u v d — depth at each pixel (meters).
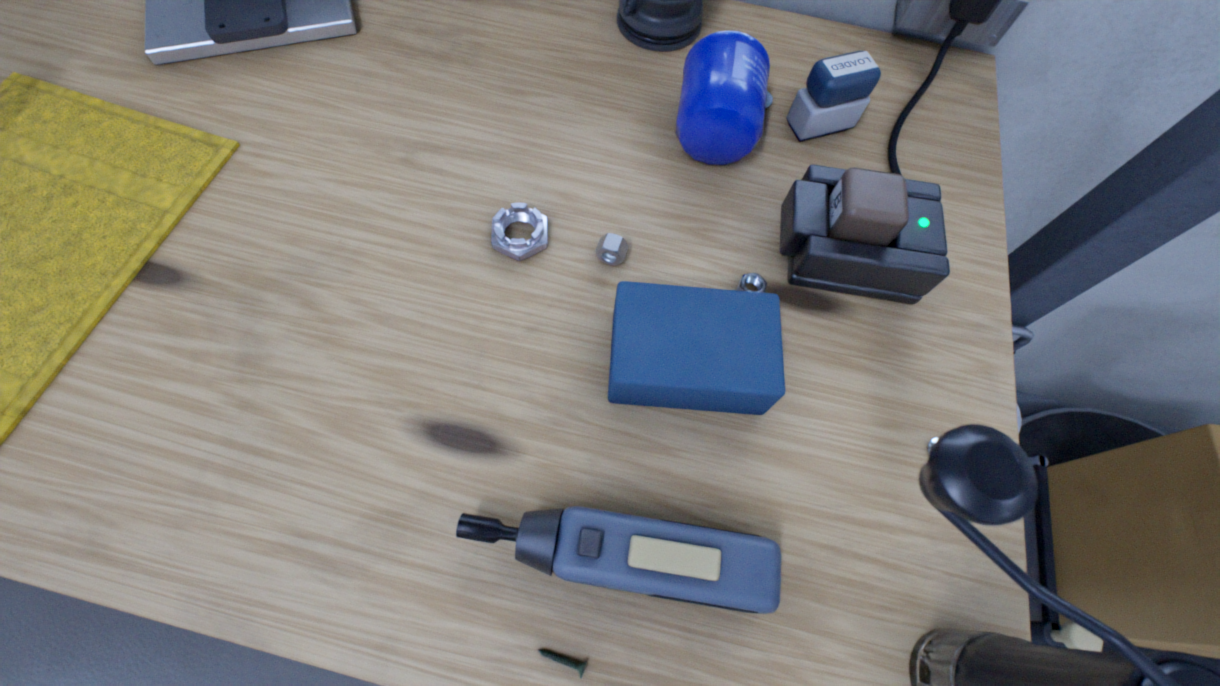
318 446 0.394
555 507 0.386
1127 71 0.598
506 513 0.382
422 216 0.477
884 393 0.432
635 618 0.360
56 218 0.454
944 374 0.441
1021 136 0.694
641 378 0.373
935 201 0.447
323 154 0.498
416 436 0.401
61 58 0.529
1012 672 0.280
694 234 0.483
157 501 0.375
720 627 0.361
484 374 0.422
